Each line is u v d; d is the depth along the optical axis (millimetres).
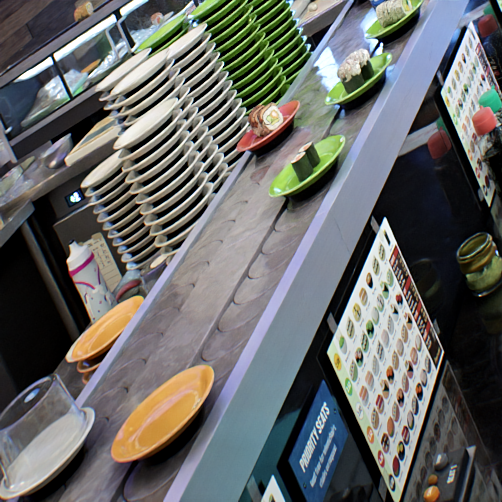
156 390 1491
